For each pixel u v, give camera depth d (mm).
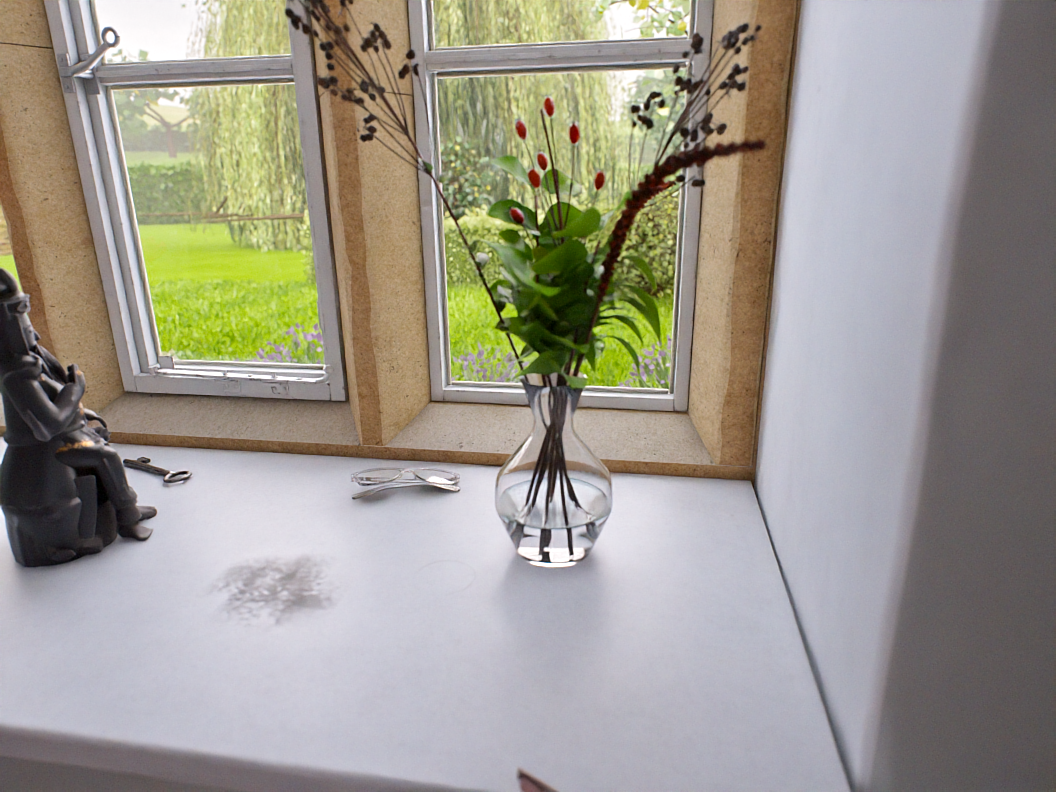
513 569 690
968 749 411
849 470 485
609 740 479
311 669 552
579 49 837
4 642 590
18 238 959
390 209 889
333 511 816
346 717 503
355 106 825
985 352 340
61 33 919
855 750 451
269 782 466
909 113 387
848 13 531
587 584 663
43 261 972
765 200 779
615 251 543
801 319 650
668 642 579
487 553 720
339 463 954
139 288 1053
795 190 695
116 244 1025
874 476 432
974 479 361
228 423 1021
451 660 561
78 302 1014
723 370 850
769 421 795
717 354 856
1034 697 394
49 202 963
